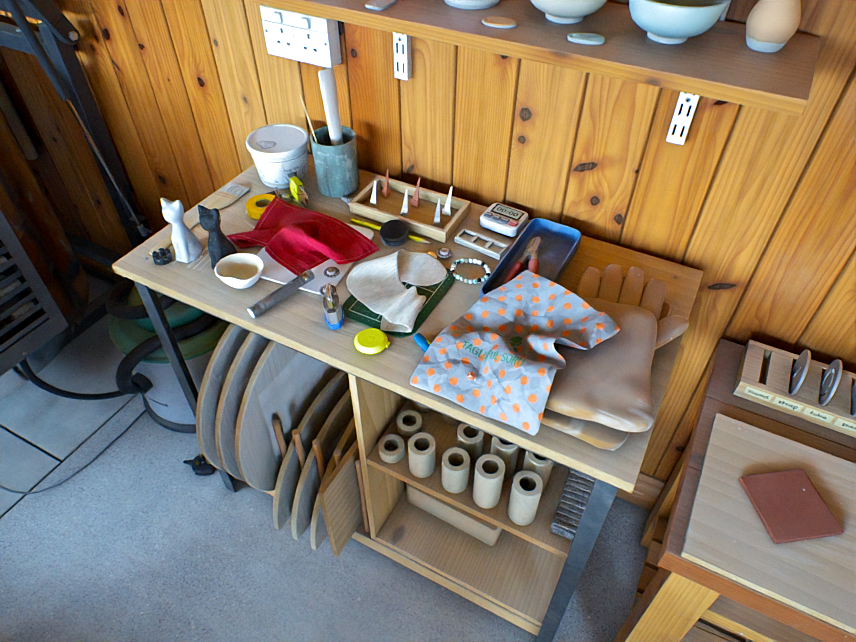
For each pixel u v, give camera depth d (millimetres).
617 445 773
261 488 1370
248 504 1542
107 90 1522
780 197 922
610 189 1046
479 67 1018
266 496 1558
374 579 1411
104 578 1408
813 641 908
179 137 1505
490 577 1324
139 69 1418
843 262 939
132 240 1769
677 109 896
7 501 1537
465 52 1013
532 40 743
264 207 1135
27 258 1369
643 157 985
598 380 798
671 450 1385
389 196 1186
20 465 1611
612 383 794
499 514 1079
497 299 935
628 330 872
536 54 735
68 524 1500
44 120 1744
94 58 1468
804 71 685
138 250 1068
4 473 1593
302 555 1450
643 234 1071
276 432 1298
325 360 908
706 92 673
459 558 1353
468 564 1344
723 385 1031
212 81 1331
